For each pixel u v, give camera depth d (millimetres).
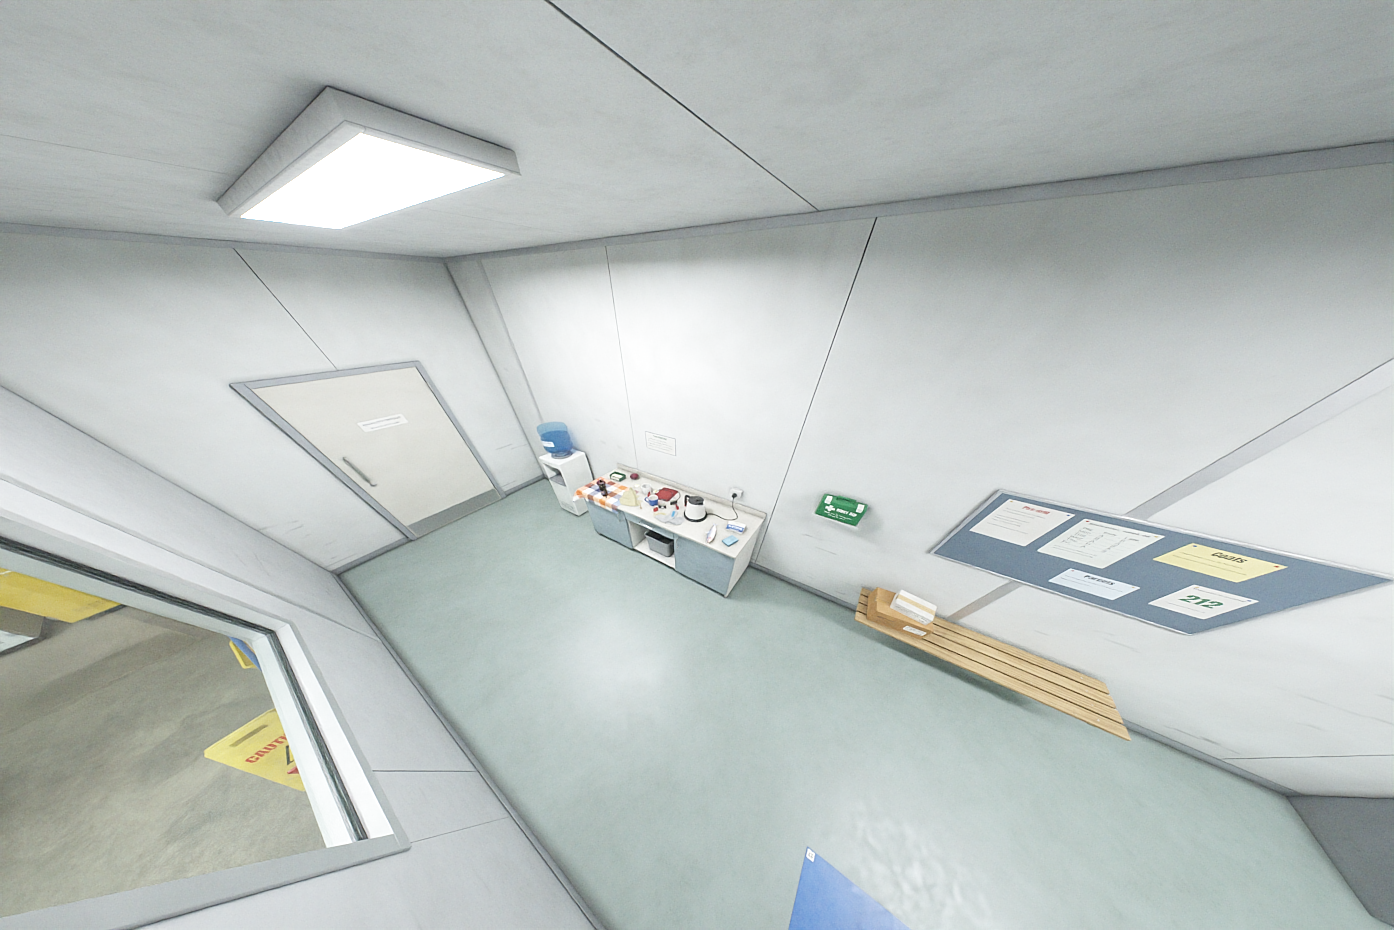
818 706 1837
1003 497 1344
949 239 976
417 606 2431
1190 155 662
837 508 1759
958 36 360
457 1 317
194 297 1652
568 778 1562
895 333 1197
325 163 606
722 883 1282
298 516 2351
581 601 2471
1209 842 1378
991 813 1456
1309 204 674
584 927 1120
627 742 1689
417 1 317
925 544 1707
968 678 1971
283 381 1990
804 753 1648
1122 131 566
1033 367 1055
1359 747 1233
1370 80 433
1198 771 1585
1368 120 531
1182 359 885
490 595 2521
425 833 954
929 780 1555
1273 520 983
